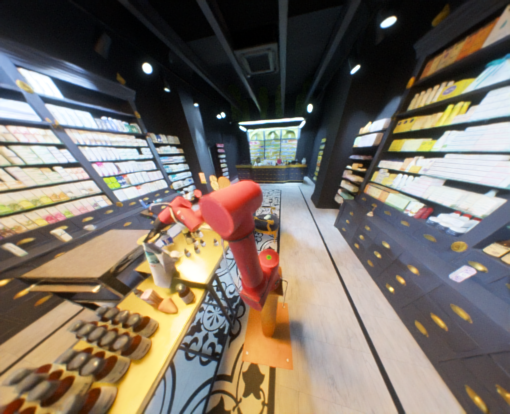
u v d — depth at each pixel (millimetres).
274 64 2640
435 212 1373
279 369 1005
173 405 875
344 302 1429
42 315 1391
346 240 2352
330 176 3197
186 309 666
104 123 1904
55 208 1555
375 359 1037
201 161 3781
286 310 1365
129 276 1148
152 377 466
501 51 954
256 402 876
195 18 2162
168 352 523
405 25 1819
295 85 5436
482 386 747
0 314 1164
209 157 4183
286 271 1820
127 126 2183
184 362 1054
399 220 1517
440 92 1217
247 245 329
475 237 920
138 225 2273
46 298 1388
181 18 2192
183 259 859
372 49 1991
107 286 803
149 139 2531
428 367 991
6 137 1242
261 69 2776
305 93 4799
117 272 882
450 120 1135
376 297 1467
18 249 1280
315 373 981
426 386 913
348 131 2622
